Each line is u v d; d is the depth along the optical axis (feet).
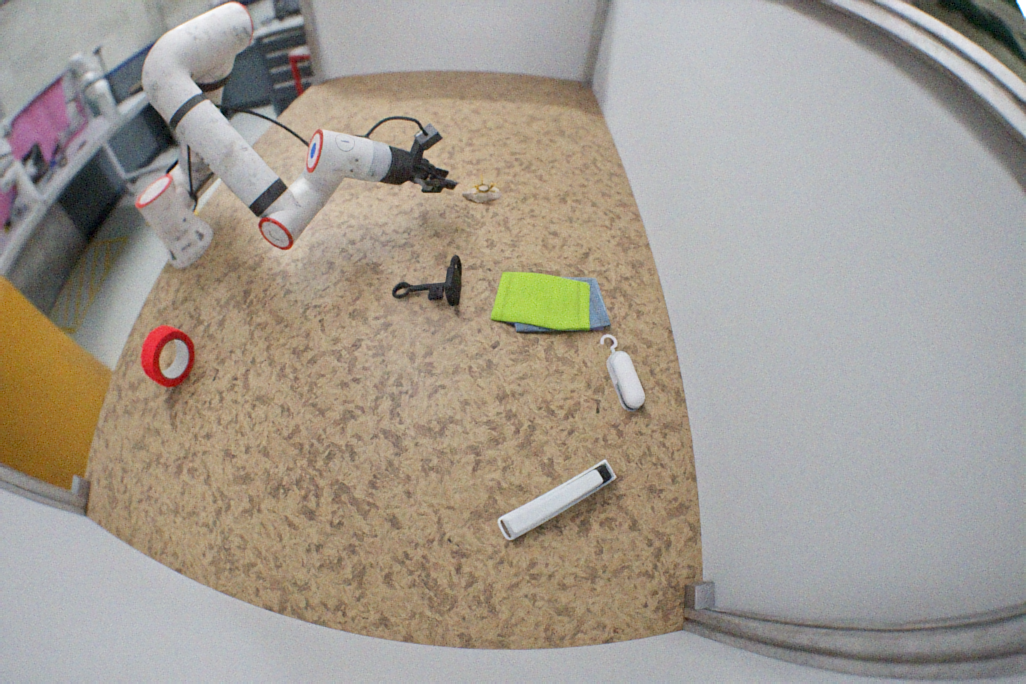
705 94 1.621
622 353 1.970
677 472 1.776
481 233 2.489
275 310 2.053
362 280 2.213
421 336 2.050
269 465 1.597
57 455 1.984
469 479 1.692
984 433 0.308
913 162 0.490
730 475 1.469
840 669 0.452
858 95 0.620
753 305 1.408
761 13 0.936
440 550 1.513
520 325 2.095
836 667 0.470
